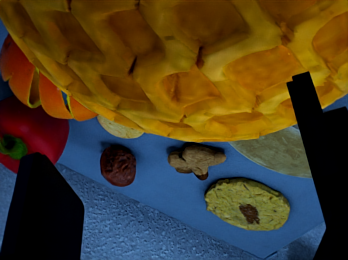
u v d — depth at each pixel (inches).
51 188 6.68
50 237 6.29
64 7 8.33
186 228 27.60
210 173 22.16
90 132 22.51
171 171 22.93
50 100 16.01
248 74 8.68
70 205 7.05
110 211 26.60
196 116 9.46
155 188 24.43
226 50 8.11
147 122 10.39
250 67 8.57
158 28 7.94
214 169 21.85
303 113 5.54
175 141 21.18
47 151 19.95
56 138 20.20
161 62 8.35
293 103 5.76
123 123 11.16
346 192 4.82
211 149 20.59
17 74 15.85
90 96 10.13
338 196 5.08
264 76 8.76
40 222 6.17
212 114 9.49
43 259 5.99
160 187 24.23
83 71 9.25
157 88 8.92
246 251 26.60
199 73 8.65
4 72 16.23
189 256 26.89
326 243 4.55
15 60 15.79
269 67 8.61
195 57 8.16
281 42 8.03
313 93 5.68
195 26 8.00
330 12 8.01
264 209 22.20
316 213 22.11
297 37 8.11
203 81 8.80
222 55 8.16
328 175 4.90
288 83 6.00
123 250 25.85
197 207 24.61
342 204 4.75
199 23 7.97
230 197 22.31
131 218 26.81
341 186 5.01
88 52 9.03
